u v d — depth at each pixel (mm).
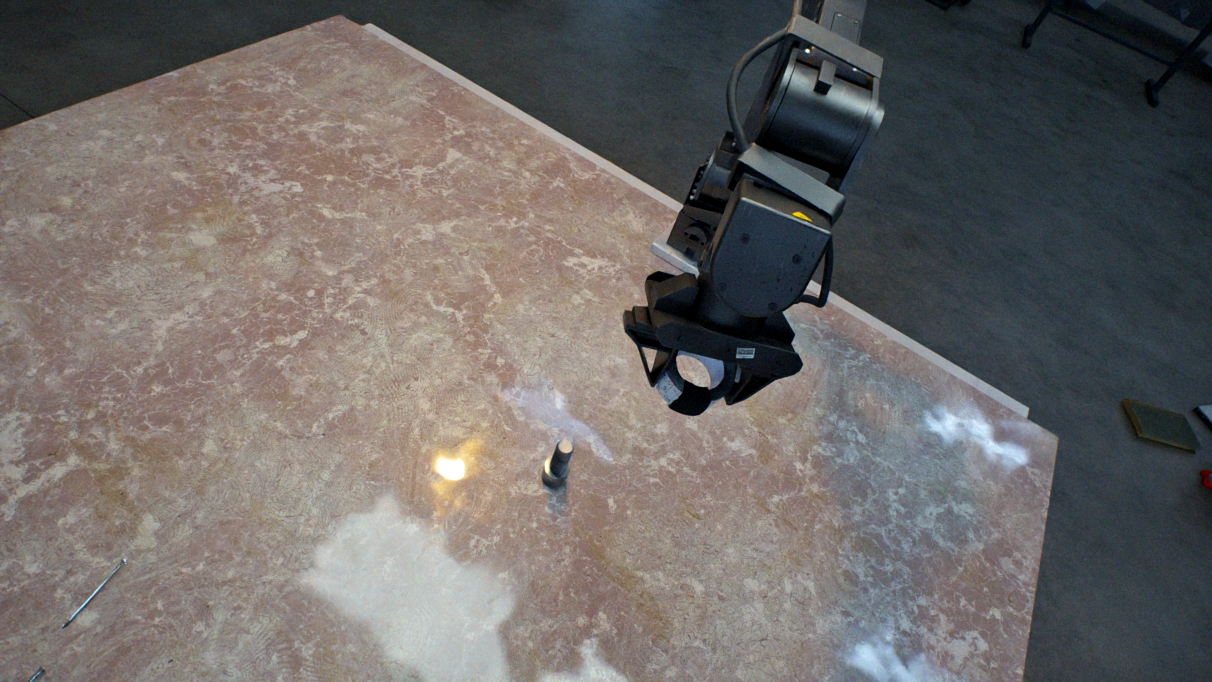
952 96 3899
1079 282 2947
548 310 1013
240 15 2743
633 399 945
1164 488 2254
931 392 1095
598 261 1107
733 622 775
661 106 3057
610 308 1046
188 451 753
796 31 470
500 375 918
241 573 687
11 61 2262
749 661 751
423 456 816
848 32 521
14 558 648
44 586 639
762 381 574
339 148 1135
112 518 691
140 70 2385
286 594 685
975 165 3417
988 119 3814
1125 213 3478
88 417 751
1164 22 6130
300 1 2915
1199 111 4785
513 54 3045
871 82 472
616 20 3502
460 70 2861
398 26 2970
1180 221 3574
